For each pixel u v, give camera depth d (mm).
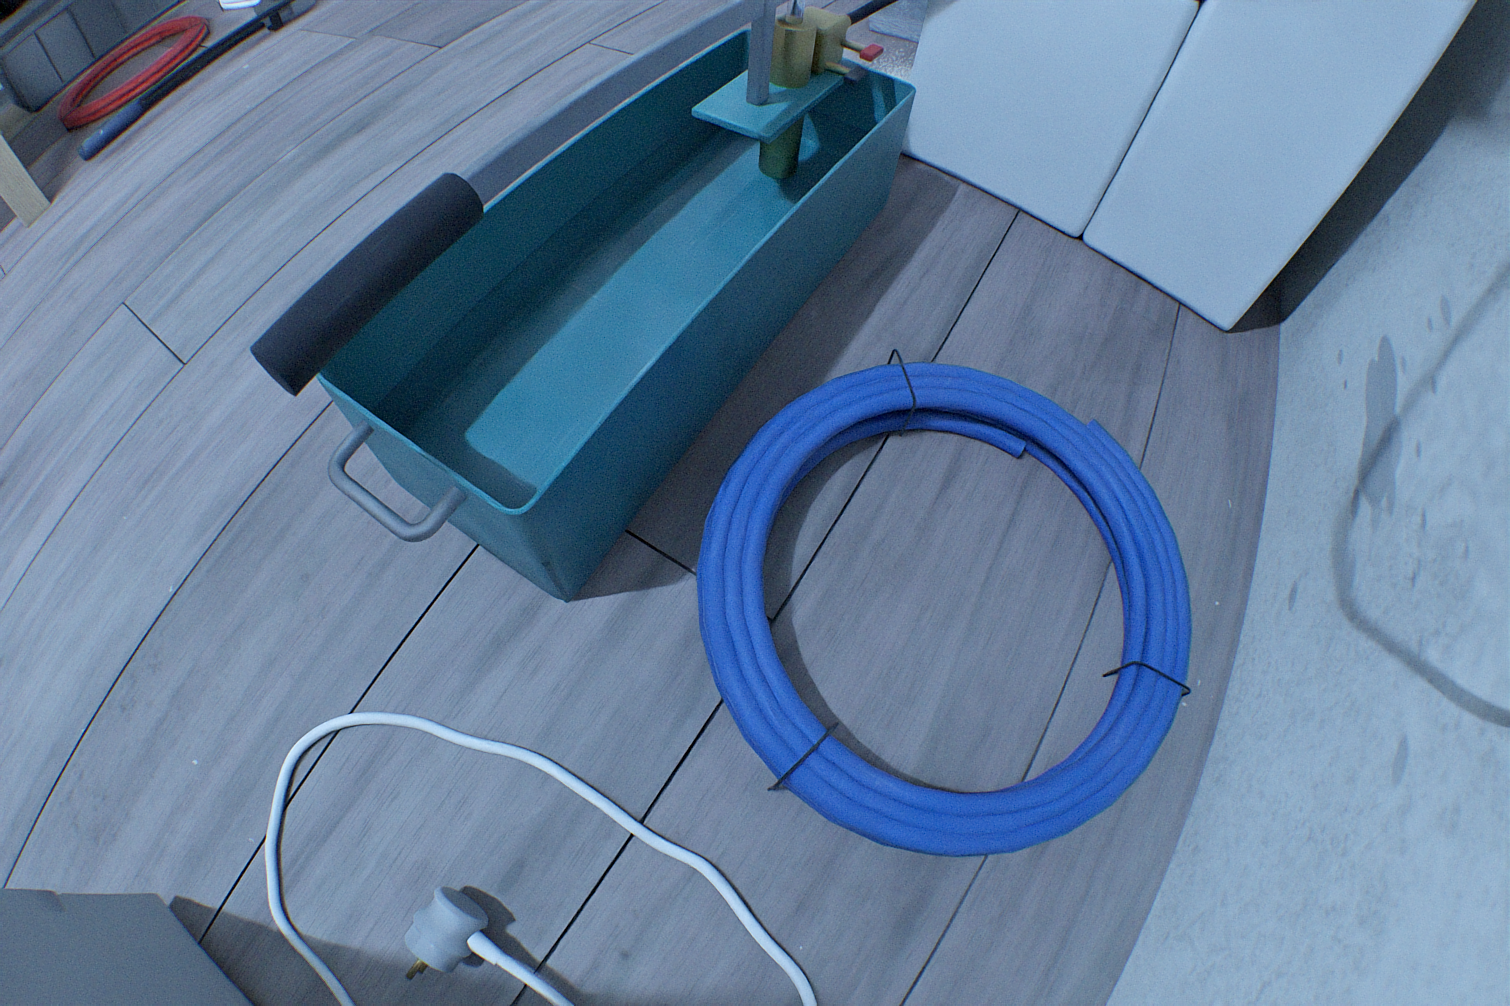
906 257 601
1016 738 422
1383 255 418
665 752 411
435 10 831
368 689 417
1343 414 426
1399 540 304
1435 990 133
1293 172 420
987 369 549
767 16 395
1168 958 319
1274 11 326
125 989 216
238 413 501
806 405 468
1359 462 381
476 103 697
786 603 456
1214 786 387
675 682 430
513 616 442
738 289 412
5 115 856
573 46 760
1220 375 572
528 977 328
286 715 401
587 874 376
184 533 451
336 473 343
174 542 447
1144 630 422
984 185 643
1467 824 165
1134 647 420
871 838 384
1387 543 316
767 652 394
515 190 426
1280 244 479
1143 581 434
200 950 306
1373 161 468
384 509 336
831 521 483
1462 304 289
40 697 377
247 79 765
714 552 419
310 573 445
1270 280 515
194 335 538
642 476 441
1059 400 541
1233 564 484
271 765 385
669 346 369
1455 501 259
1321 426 458
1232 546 491
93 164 696
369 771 391
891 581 466
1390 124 324
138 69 845
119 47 916
